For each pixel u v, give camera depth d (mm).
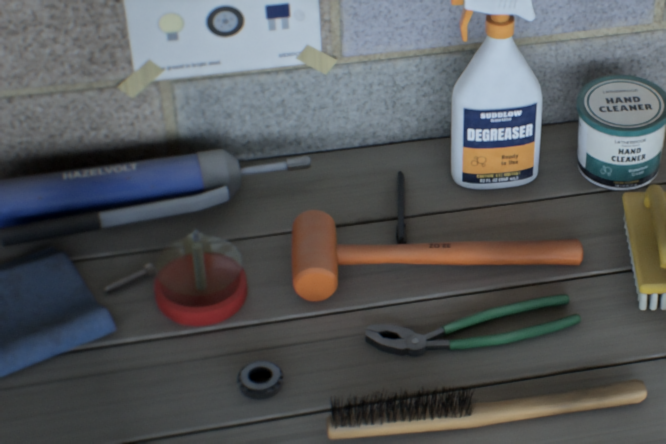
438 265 2012
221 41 2027
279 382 1843
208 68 2046
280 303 1951
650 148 2104
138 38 1997
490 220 2078
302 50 2064
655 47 2201
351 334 1919
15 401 1821
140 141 2088
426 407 1814
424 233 2054
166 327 1913
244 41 2035
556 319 1954
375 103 2142
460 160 2092
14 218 1989
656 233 1963
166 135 2097
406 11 2068
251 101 2092
